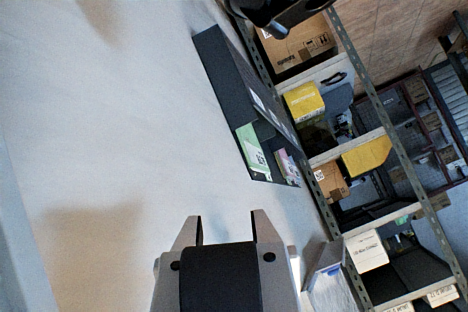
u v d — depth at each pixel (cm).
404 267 243.2
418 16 341.3
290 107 204.4
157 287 19.4
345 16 283.2
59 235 24.7
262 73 201.4
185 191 48.1
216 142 72.7
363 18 299.1
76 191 28.3
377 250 189.4
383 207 286.4
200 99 75.4
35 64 30.0
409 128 510.3
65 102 31.8
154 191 40.2
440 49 480.2
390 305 179.1
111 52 45.1
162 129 49.9
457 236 529.8
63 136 29.6
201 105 74.1
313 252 128.8
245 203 73.1
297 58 206.0
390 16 316.3
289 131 163.0
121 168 35.9
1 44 27.1
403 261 260.7
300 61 205.6
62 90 32.2
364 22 307.3
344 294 147.4
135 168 38.5
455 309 232.6
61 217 25.6
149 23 65.1
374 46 371.3
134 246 32.3
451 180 492.7
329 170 206.7
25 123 26.1
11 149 23.9
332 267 105.6
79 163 30.1
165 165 45.8
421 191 179.8
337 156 200.6
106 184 32.4
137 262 31.7
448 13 364.7
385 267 266.8
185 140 56.5
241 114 88.5
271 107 130.5
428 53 475.5
